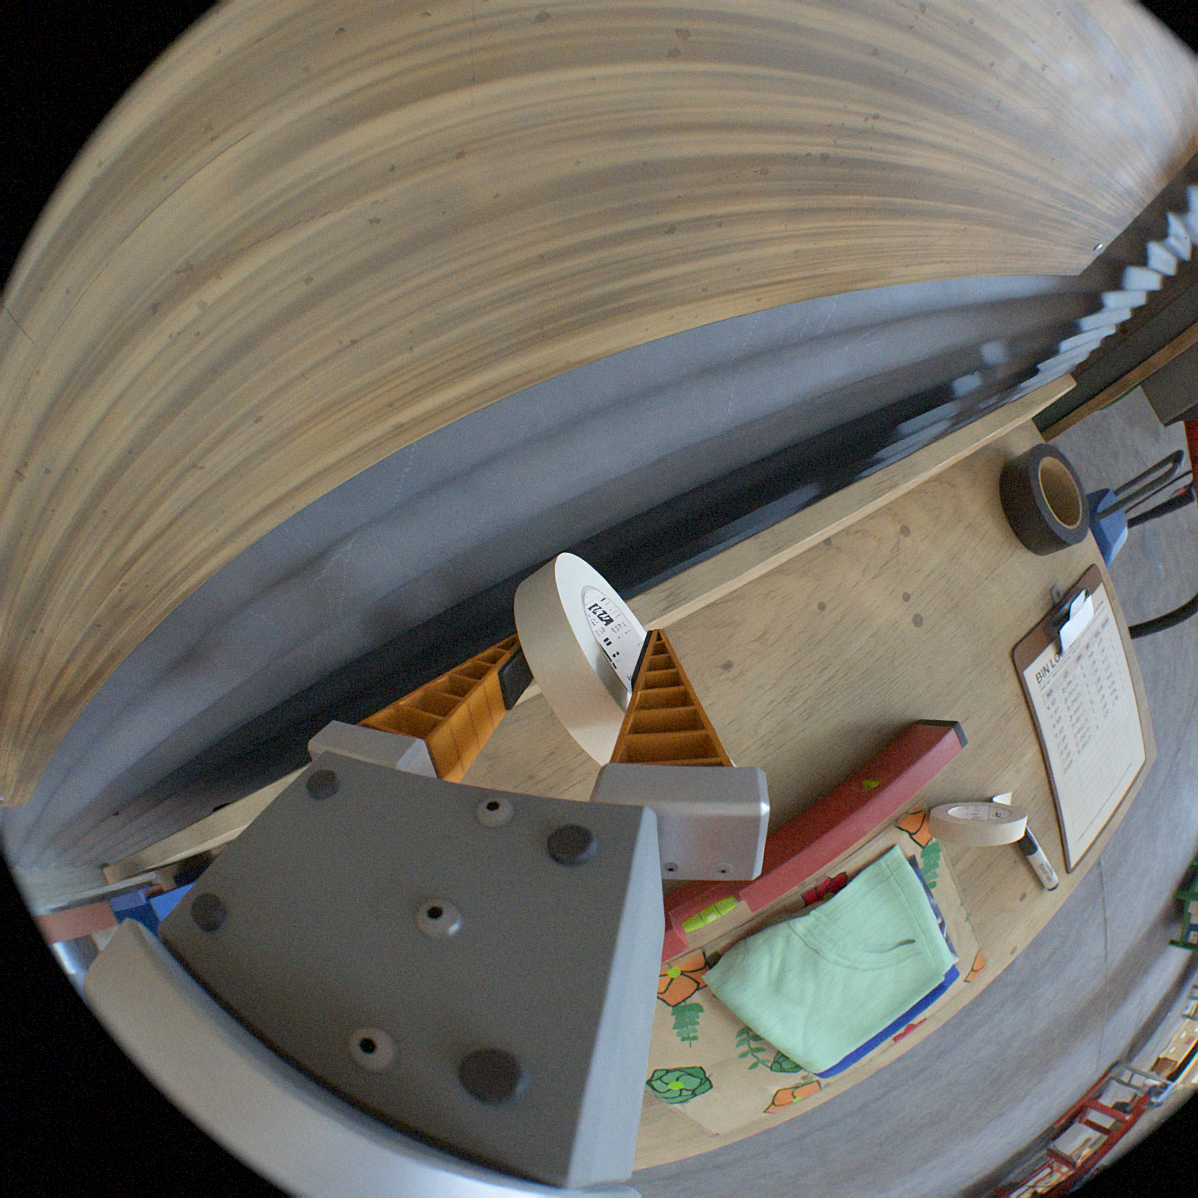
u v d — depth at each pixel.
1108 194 0.106
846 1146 0.749
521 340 0.100
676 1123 0.212
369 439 0.098
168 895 0.120
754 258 0.109
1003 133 0.071
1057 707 0.360
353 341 0.069
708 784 0.071
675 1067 0.237
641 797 0.068
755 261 0.111
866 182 0.090
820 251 0.116
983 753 0.341
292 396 0.069
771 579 0.350
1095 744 0.358
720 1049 0.247
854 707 0.336
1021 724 0.353
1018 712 0.356
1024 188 0.102
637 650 0.189
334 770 0.058
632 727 0.096
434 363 0.090
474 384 0.105
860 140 0.073
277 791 0.183
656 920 0.056
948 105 0.061
